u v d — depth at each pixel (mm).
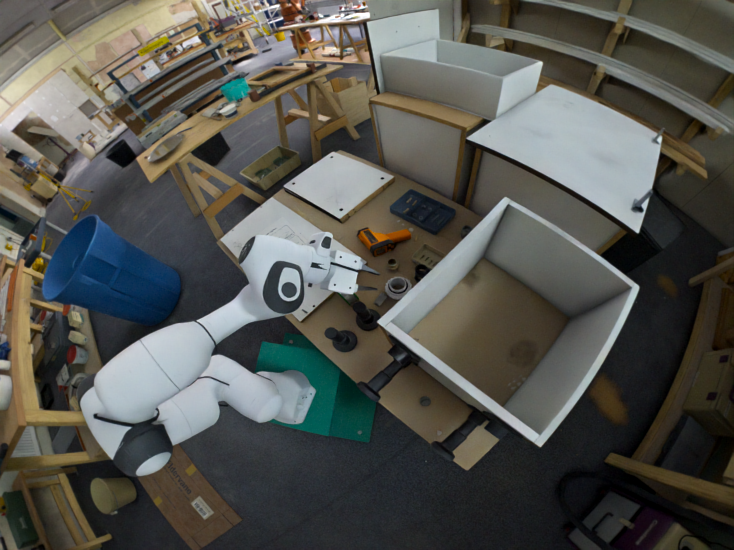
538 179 625
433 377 706
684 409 692
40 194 3339
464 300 790
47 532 655
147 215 2162
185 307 1603
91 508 1029
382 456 1093
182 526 980
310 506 1016
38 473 862
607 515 594
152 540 931
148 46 1651
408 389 712
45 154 4273
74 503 925
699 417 620
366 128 2082
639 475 619
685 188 1160
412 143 872
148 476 1137
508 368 687
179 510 1030
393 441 1117
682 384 761
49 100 2977
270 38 5635
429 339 760
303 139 2154
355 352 778
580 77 1183
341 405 1213
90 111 4082
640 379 981
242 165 2148
